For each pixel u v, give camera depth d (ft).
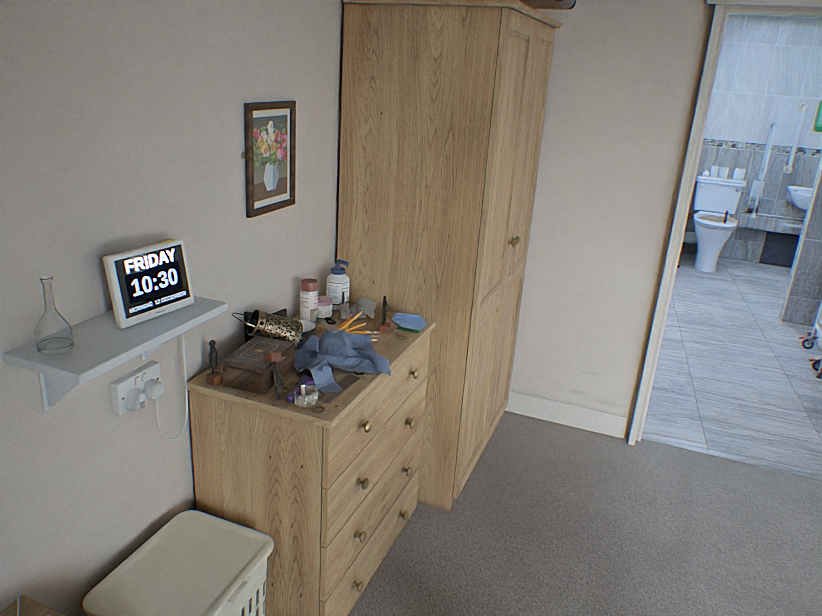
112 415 5.220
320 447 5.585
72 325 4.676
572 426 11.188
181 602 5.027
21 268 4.210
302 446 5.659
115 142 4.745
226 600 5.067
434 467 8.734
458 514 8.815
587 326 10.616
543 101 9.415
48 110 4.181
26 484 4.549
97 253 4.779
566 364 10.945
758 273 21.031
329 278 7.758
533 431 10.968
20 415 4.403
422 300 8.066
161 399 5.749
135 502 5.667
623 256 10.069
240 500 6.153
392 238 7.973
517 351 11.214
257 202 6.538
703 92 8.837
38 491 4.658
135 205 5.044
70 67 4.274
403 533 8.395
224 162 5.971
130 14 4.653
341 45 7.587
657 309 9.925
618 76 9.353
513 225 8.964
